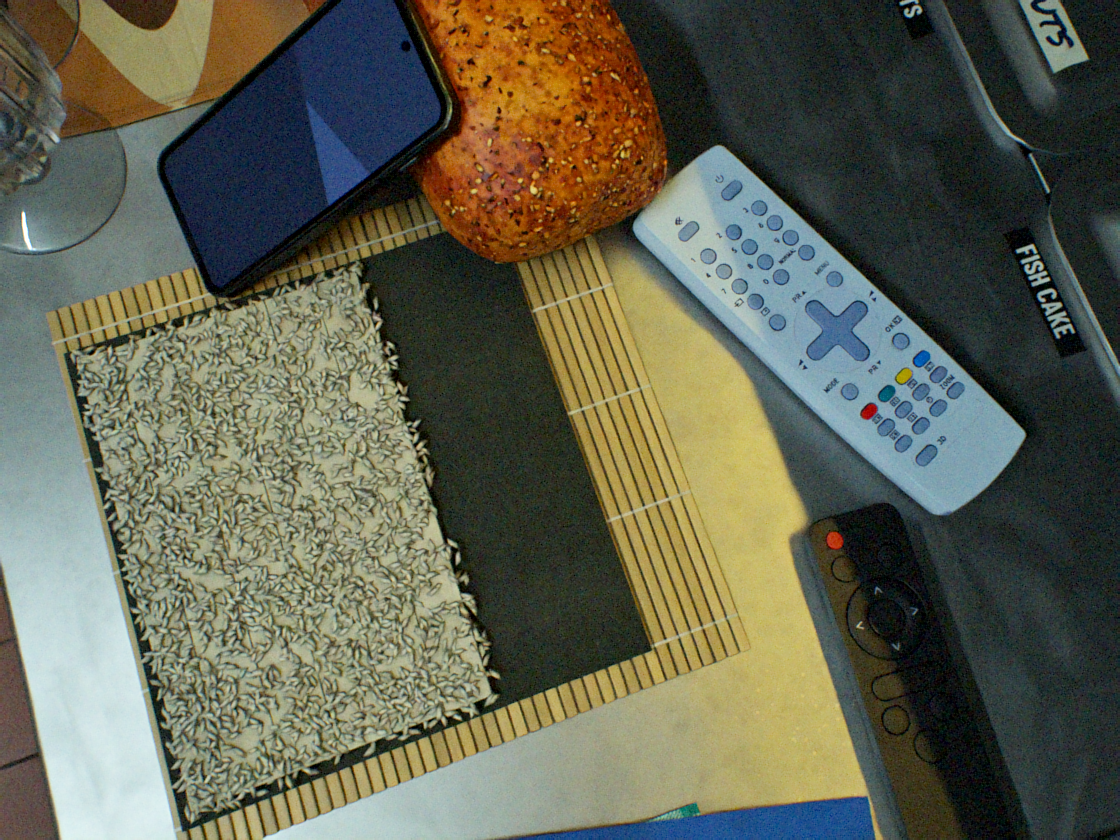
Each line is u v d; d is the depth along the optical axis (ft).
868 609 1.230
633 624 1.266
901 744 1.197
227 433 1.298
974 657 1.274
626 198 1.254
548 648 1.259
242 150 1.290
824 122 1.438
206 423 1.307
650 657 1.261
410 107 1.161
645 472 1.323
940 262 1.392
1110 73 1.437
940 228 1.403
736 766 1.242
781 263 1.313
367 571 1.263
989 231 1.402
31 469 1.318
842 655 1.248
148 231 1.392
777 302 1.301
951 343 1.366
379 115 1.183
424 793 1.233
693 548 1.292
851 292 1.305
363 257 1.377
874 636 1.222
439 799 1.231
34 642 1.270
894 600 1.233
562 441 1.318
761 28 1.470
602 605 1.271
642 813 1.230
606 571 1.281
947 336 1.368
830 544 1.247
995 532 1.309
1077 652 1.277
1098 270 1.374
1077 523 1.313
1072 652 1.277
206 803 1.199
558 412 1.327
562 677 1.251
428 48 1.141
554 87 1.160
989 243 1.399
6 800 3.914
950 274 1.388
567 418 1.325
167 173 1.357
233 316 1.340
